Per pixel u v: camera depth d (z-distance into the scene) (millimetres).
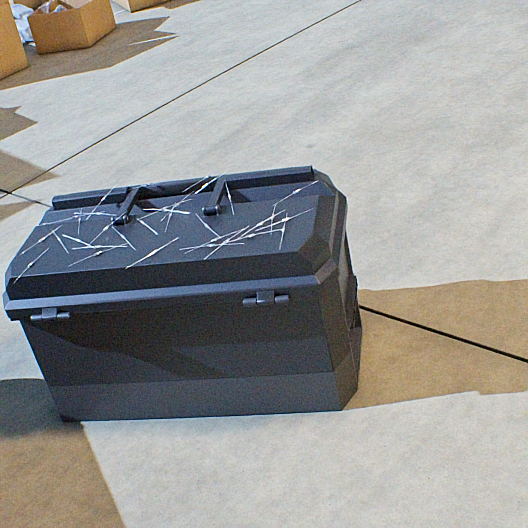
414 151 1816
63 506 1119
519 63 2139
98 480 1151
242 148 2007
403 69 2250
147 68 2710
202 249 1087
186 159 2019
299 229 1081
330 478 1073
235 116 2192
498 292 1333
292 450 1130
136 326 1147
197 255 1077
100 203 1261
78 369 1208
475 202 1584
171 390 1202
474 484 1013
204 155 2017
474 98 1998
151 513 1080
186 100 2371
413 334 1288
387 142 1880
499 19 2470
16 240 1837
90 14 3080
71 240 1183
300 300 1083
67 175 2087
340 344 1141
